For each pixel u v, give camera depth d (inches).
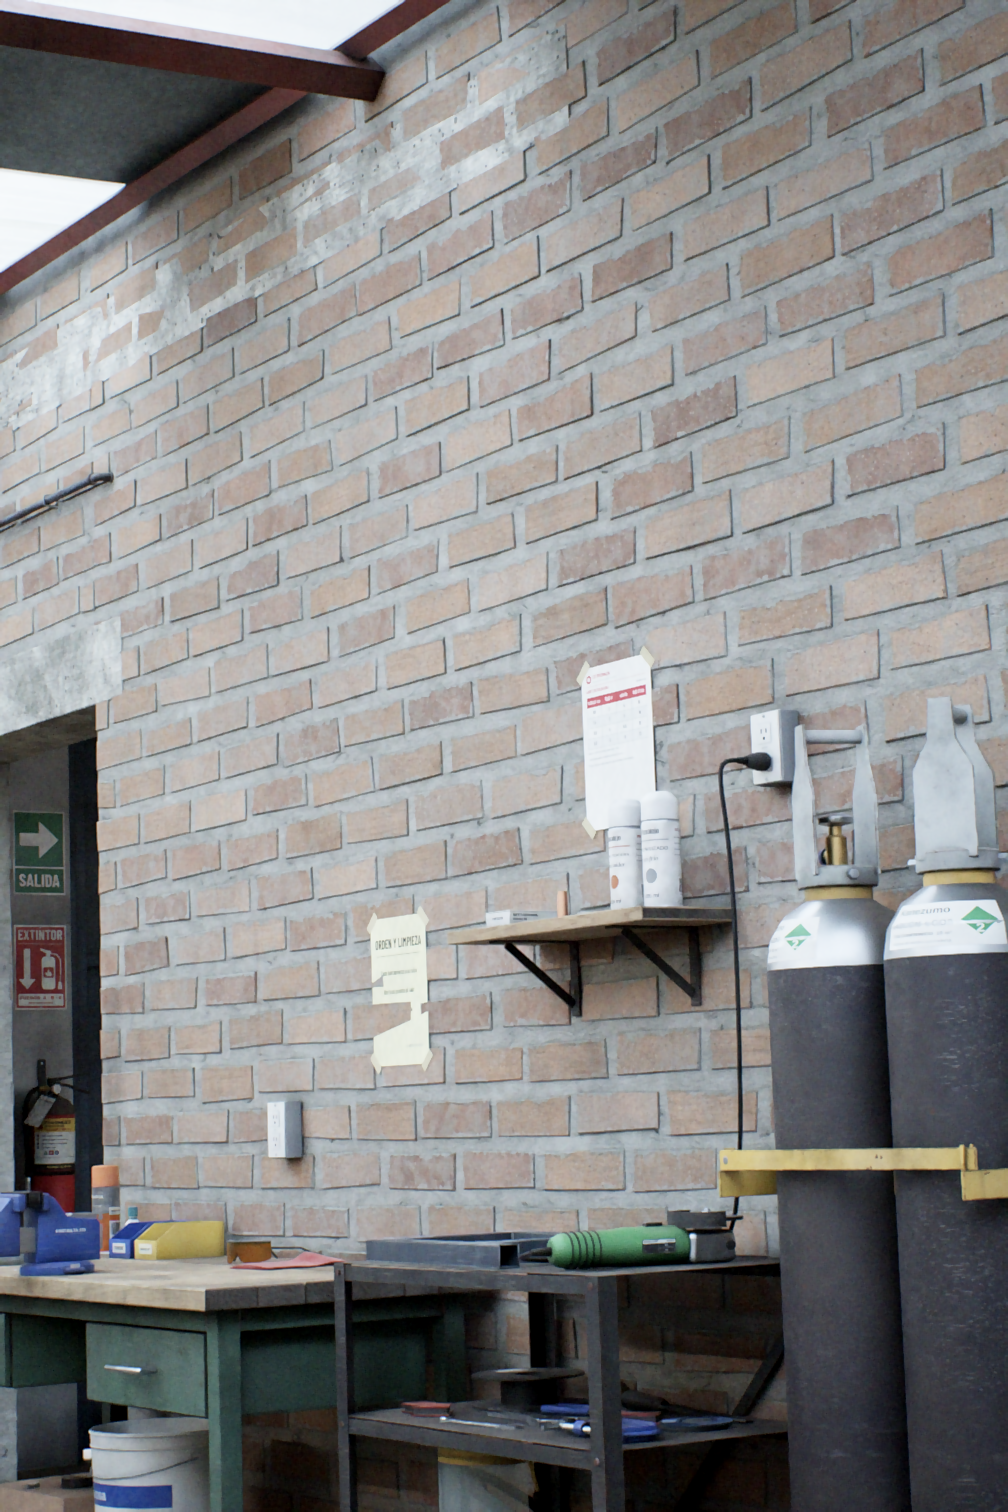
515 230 211.08
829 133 180.27
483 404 213.73
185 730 253.55
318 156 237.64
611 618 198.54
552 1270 173.07
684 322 192.79
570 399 203.80
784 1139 164.32
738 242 188.07
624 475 197.76
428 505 219.75
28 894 391.01
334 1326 202.38
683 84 193.86
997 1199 152.43
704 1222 174.42
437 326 220.16
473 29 217.27
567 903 193.32
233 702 245.98
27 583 284.85
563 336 204.89
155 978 256.79
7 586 289.14
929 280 171.63
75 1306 214.66
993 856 157.67
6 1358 225.26
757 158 186.45
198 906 249.87
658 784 192.97
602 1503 164.15
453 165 218.90
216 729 248.40
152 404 262.26
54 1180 381.10
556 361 205.85
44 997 390.27
